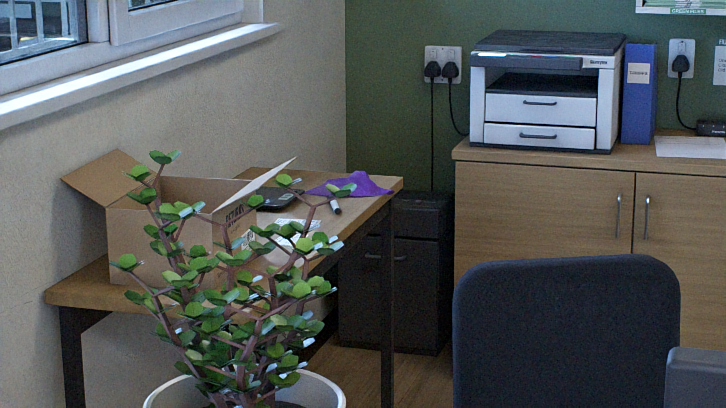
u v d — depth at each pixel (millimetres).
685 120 4004
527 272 2134
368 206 3080
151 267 2488
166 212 784
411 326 4106
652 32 3966
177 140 3052
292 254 897
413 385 3898
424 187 4319
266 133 3622
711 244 3580
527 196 3703
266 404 854
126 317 2858
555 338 2158
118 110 2751
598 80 3620
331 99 4174
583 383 2177
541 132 3688
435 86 4218
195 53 3019
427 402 3774
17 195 2387
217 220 2467
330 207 3073
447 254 4153
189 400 920
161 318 799
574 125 3670
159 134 2954
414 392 3846
